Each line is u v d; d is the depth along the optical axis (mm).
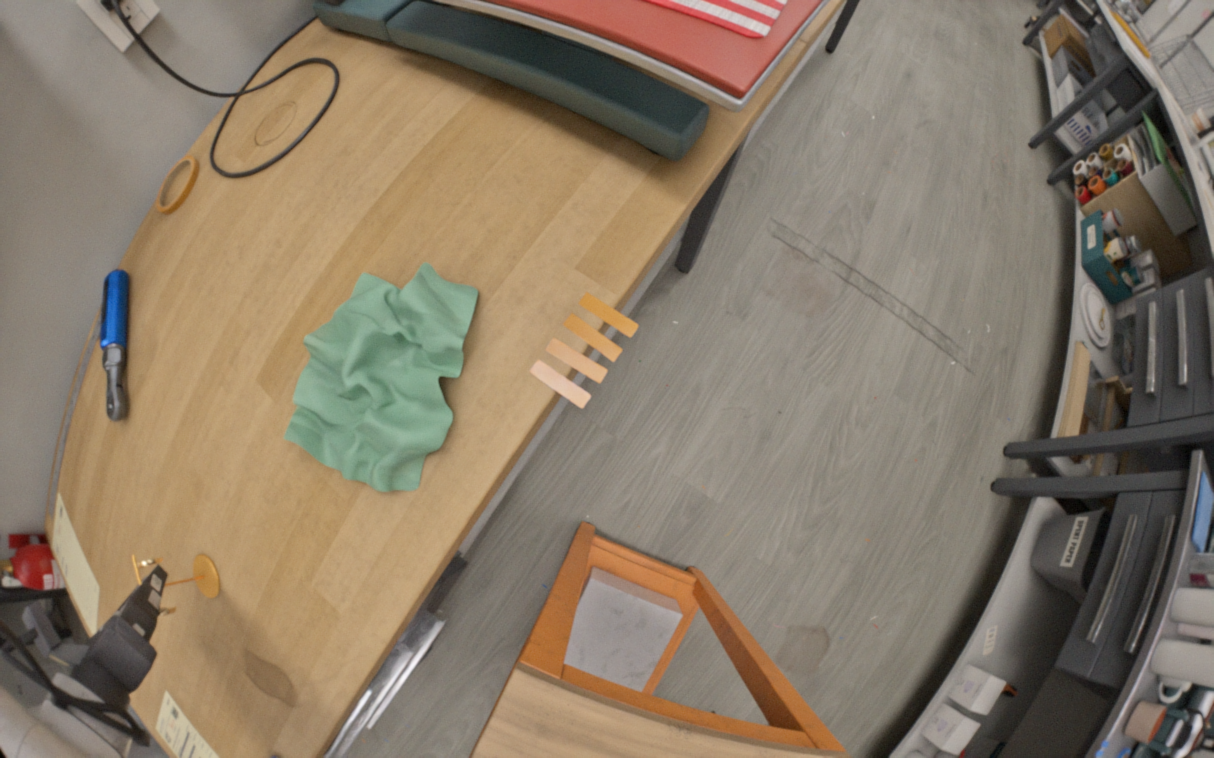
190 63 330
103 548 290
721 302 1189
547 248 360
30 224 190
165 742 231
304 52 431
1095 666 361
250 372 340
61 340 307
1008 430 1108
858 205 1258
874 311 1186
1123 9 1119
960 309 1190
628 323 347
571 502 1087
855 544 1055
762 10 224
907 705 933
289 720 269
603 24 220
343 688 282
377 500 319
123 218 358
